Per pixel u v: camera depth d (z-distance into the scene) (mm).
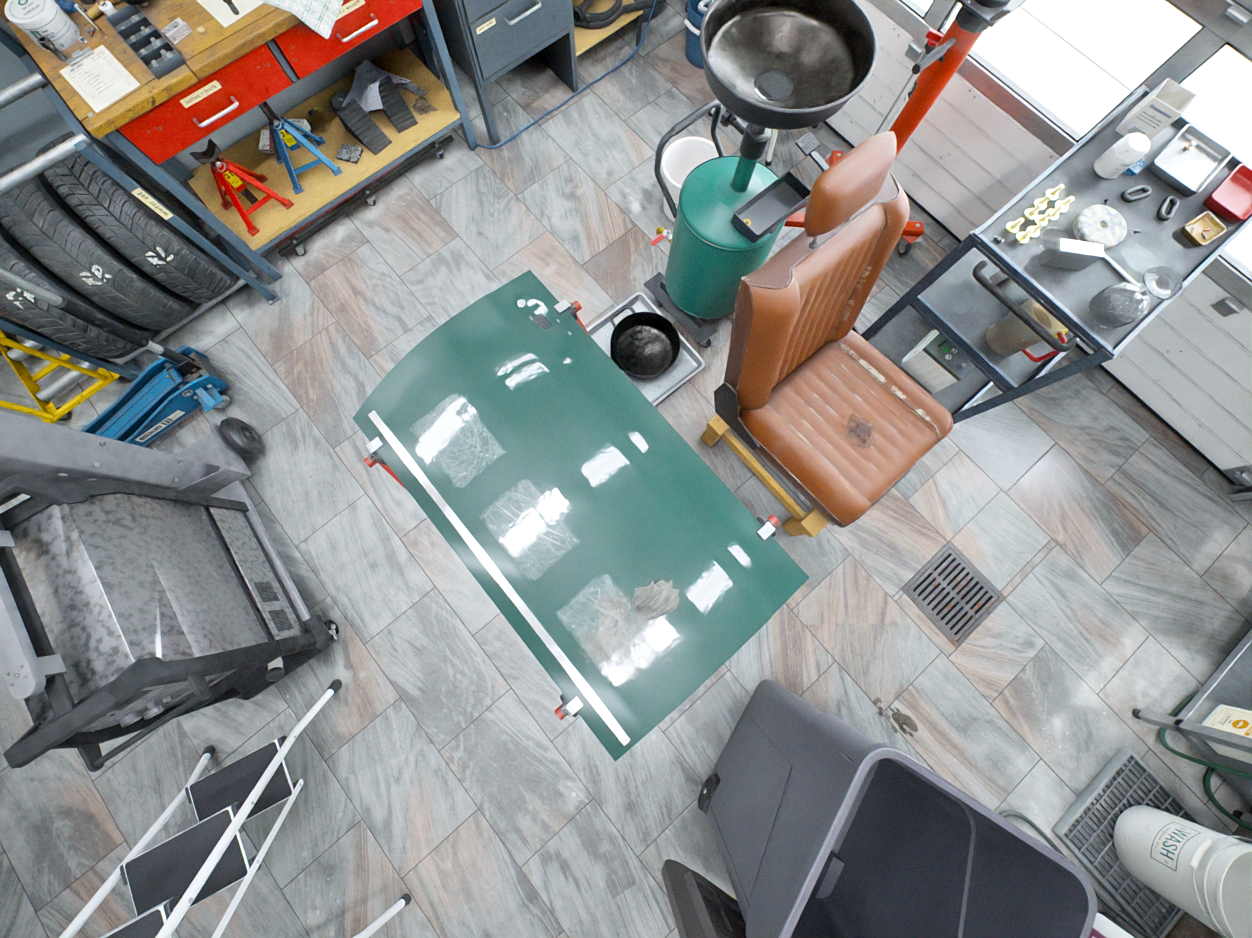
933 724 1906
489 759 1867
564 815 1828
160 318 1945
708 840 1814
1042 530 2075
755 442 1719
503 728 1891
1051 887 1116
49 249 1639
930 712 1915
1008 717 1914
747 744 1709
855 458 1630
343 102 2239
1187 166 1463
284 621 1739
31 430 1337
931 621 1990
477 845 1804
